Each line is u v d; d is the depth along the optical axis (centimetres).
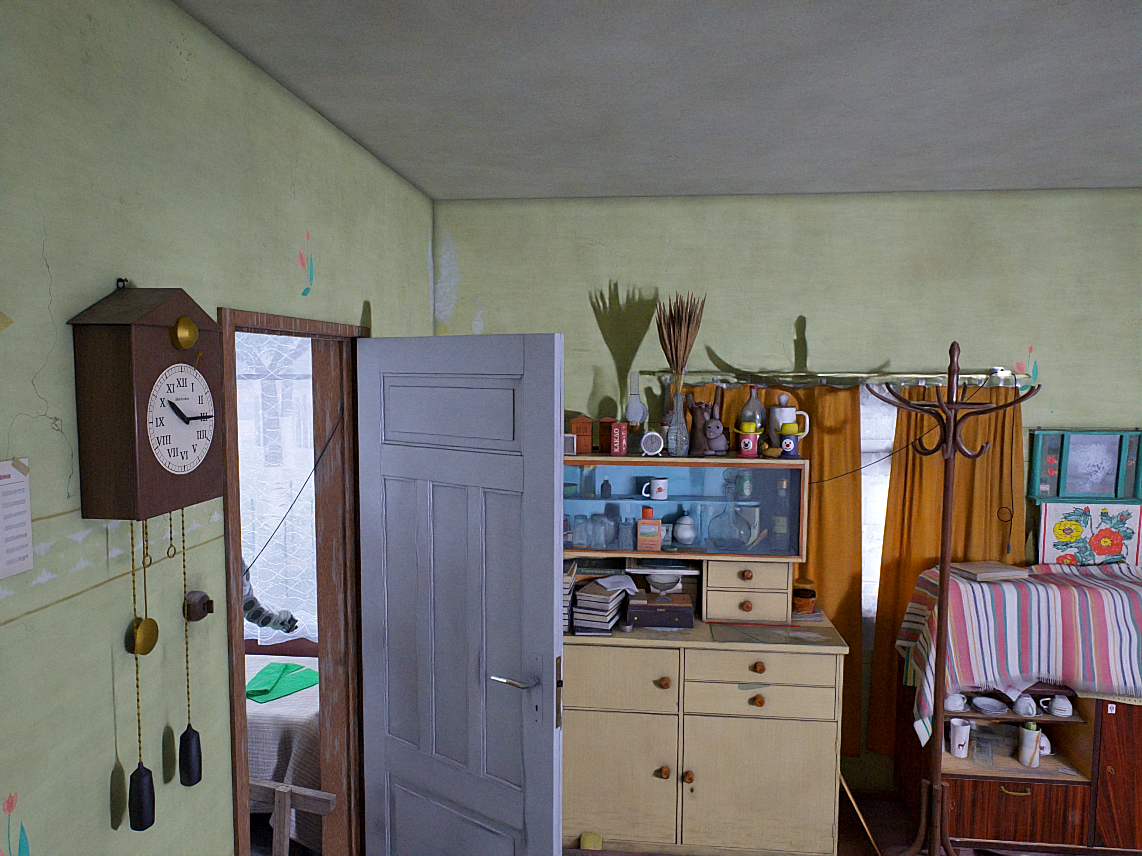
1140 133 231.3
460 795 232.4
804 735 280.3
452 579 229.6
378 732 252.2
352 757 261.0
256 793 257.8
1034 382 310.8
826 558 318.5
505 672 219.9
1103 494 309.9
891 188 303.6
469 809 231.6
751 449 293.1
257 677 318.5
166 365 131.8
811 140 239.7
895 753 316.9
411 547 238.8
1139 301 304.4
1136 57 174.8
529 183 298.0
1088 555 306.4
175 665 153.7
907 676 292.6
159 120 146.6
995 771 274.9
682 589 311.3
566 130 230.7
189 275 156.7
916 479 312.1
